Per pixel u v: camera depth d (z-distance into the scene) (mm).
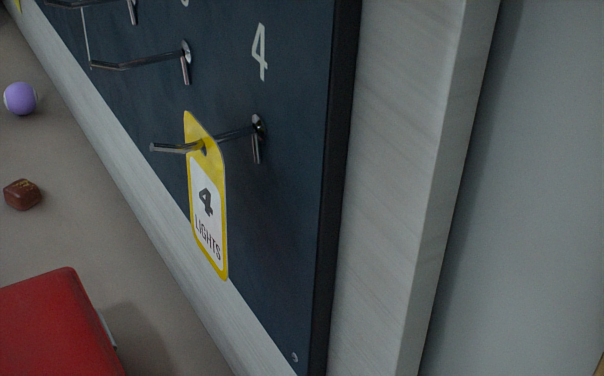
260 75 334
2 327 490
